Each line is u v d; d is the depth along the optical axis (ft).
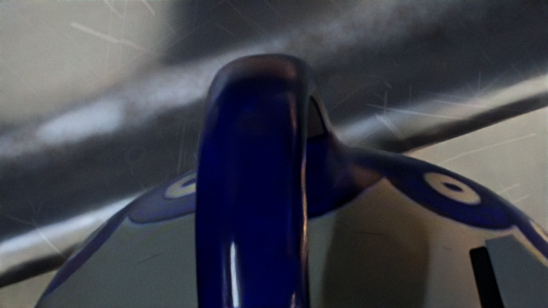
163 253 0.529
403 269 0.506
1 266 0.965
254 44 0.989
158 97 0.997
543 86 0.928
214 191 0.404
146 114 0.996
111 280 0.534
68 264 0.581
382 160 0.572
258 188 0.402
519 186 1.026
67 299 0.549
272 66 0.449
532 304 0.423
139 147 0.985
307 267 0.402
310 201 0.533
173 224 0.541
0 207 0.986
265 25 0.985
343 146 0.576
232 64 0.458
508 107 0.932
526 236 0.558
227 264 0.395
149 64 0.993
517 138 1.014
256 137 0.413
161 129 0.989
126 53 0.991
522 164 1.020
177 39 0.988
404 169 0.566
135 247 0.542
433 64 0.953
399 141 0.939
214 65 0.992
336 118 0.945
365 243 0.514
